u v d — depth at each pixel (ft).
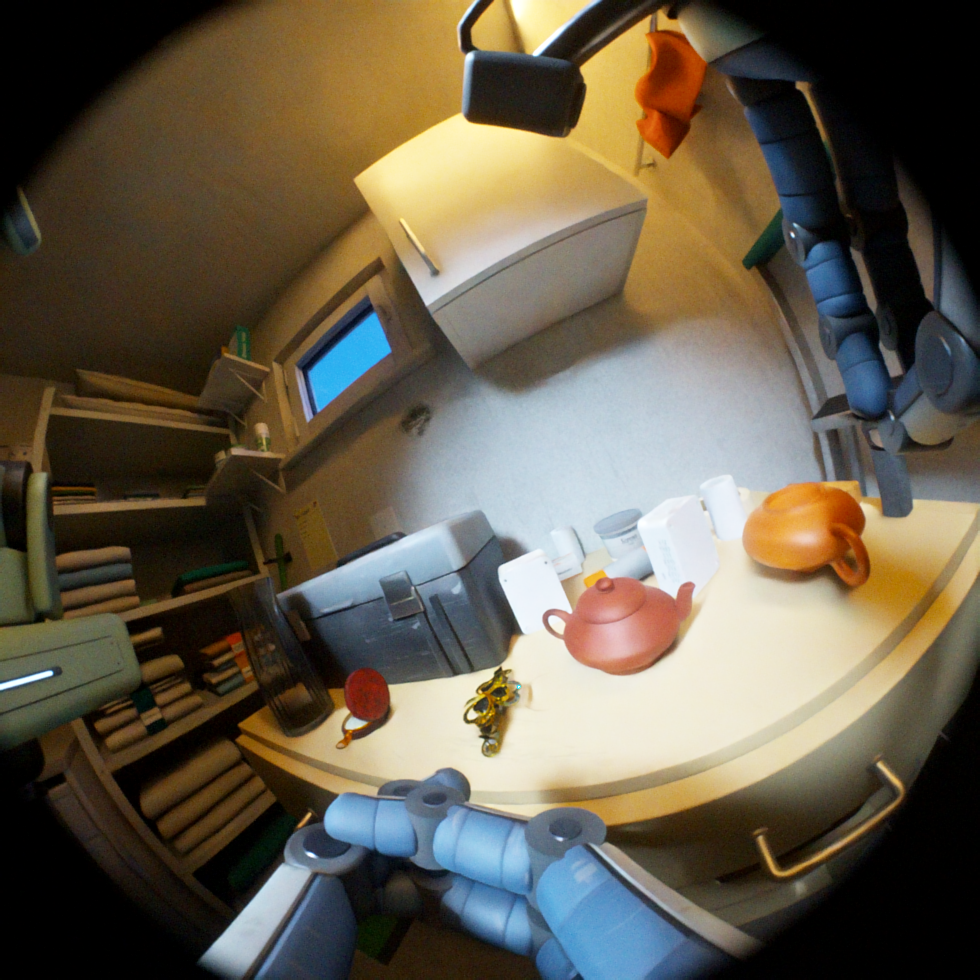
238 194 1.239
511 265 0.975
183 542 2.605
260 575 2.517
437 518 1.886
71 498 0.891
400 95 0.966
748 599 0.458
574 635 0.587
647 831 0.184
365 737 0.613
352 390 2.244
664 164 0.898
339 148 1.320
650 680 0.444
